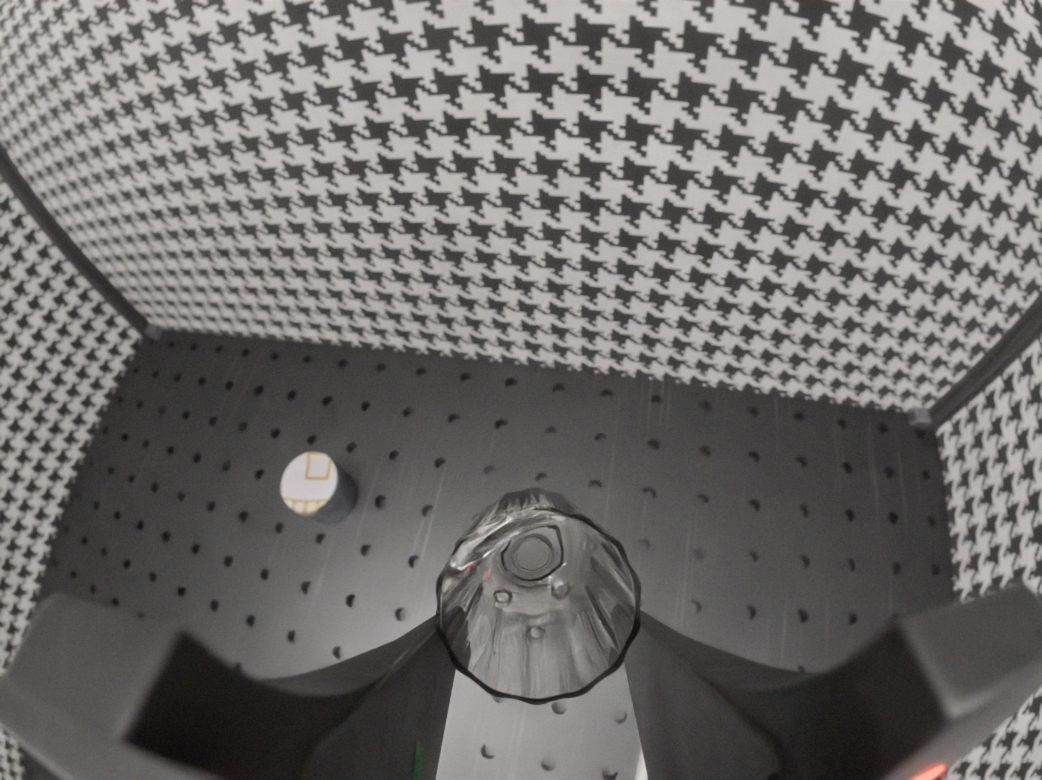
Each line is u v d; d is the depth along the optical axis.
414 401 0.529
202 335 0.613
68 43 0.214
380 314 0.504
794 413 0.484
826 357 0.424
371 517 0.468
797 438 0.470
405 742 0.080
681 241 0.347
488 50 0.244
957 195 0.242
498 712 0.373
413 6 0.223
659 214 0.329
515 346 0.512
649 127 0.271
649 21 0.213
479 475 0.481
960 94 0.185
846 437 0.465
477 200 0.349
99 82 0.258
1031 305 0.287
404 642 0.095
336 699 0.057
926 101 0.199
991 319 0.320
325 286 0.476
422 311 0.487
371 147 0.317
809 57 0.205
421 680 0.094
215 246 0.441
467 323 0.491
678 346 0.459
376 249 0.415
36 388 0.444
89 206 0.398
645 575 0.421
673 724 0.083
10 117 0.267
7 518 0.394
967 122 0.197
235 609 0.427
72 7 0.183
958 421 0.414
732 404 0.496
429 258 0.415
